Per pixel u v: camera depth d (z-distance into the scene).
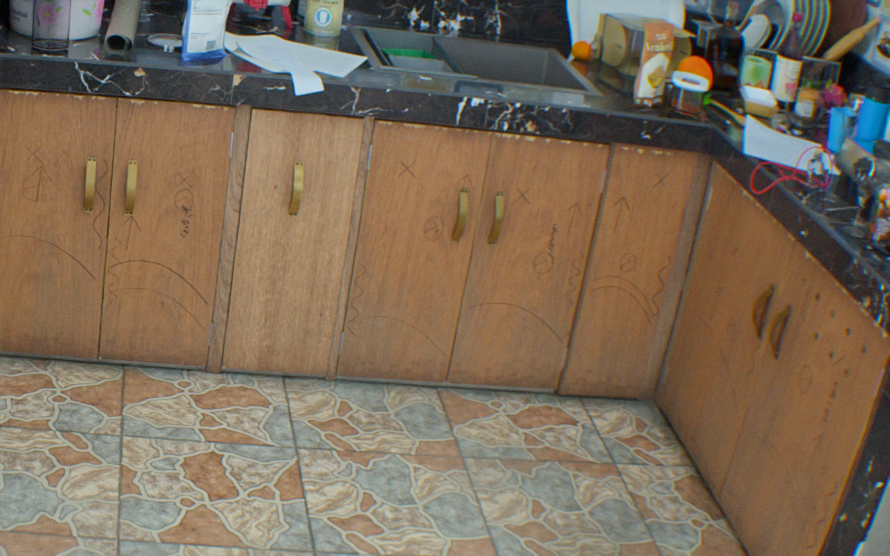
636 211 3.049
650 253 3.091
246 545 2.653
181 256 3.174
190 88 2.980
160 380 3.259
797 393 2.459
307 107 2.980
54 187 3.123
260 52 3.122
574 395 3.281
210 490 2.831
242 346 3.262
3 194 3.137
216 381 3.268
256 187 3.092
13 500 2.760
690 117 2.957
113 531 2.678
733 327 2.802
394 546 2.664
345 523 2.736
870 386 2.160
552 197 3.052
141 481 2.851
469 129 3.001
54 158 3.094
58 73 2.984
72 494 2.792
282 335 3.243
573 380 3.246
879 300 2.116
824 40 3.254
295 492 2.837
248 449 2.989
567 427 3.130
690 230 3.069
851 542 2.132
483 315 3.189
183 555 2.614
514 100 2.939
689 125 2.926
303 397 3.216
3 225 3.169
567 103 2.954
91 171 3.082
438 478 2.905
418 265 3.146
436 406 3.204
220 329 3.255
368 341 3.236
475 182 3.051
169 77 2.972
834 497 2.253
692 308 3.045
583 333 3.190
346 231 3.123
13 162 3.103
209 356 3.287
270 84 2.964
